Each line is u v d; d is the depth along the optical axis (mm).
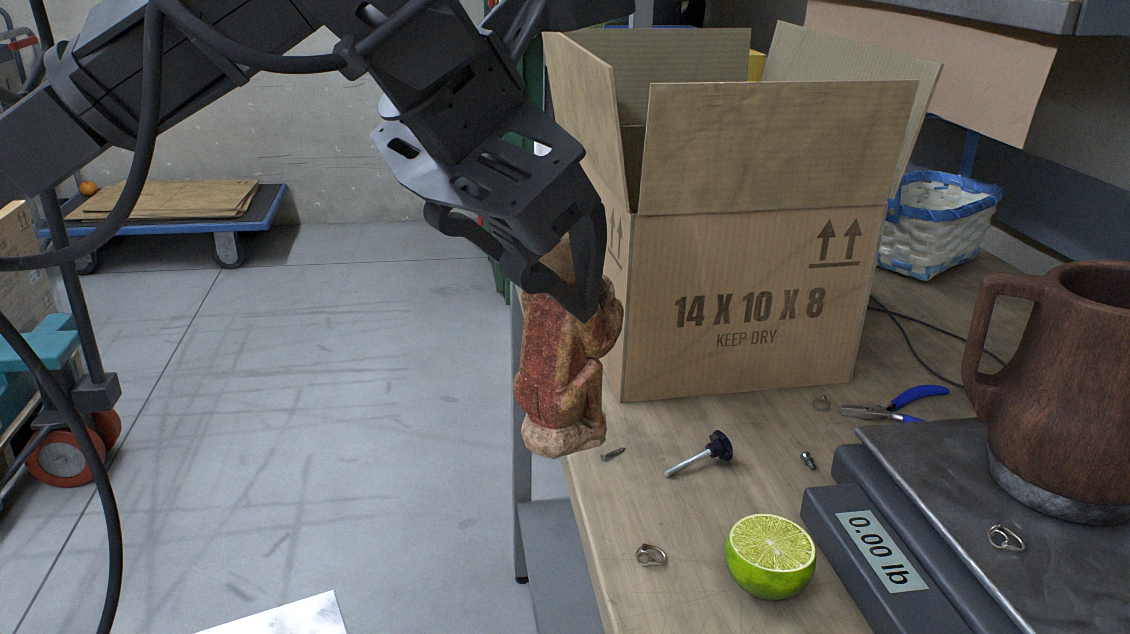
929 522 623
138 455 2229
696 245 786
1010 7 839
